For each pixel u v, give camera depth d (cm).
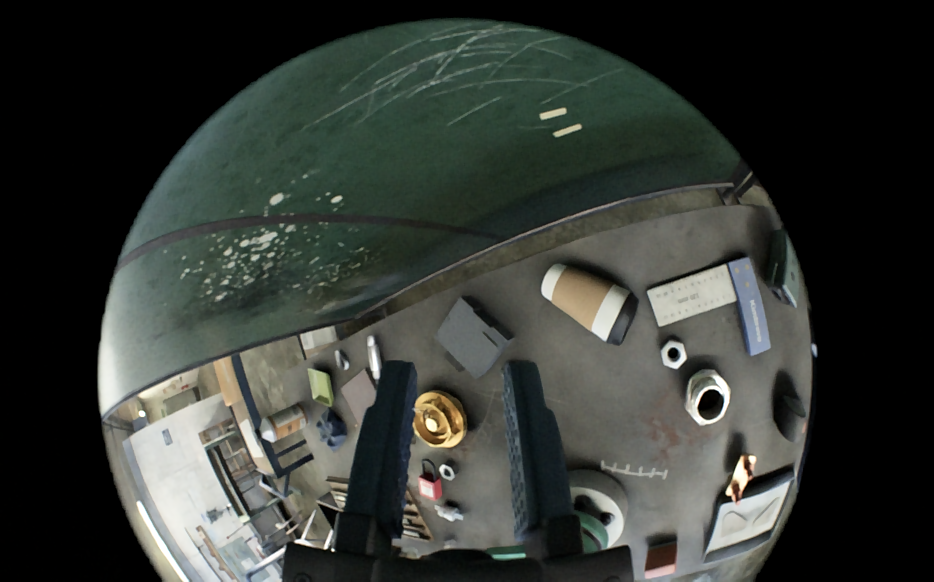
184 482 346.8
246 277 43.6
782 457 19.9
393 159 29.7
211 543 349.0
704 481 30.3
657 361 31.4
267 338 102.3
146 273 18.9
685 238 24.6
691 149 28.6
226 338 73.0
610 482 37.8
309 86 11.3
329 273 65.2
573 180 49.6
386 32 6.6
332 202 34.7
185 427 377.7
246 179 19.8
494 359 42.1
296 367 79.2
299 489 356.5
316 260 53.7
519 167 40.7
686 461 31.7
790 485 16.5
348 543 5.9
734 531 26.4
